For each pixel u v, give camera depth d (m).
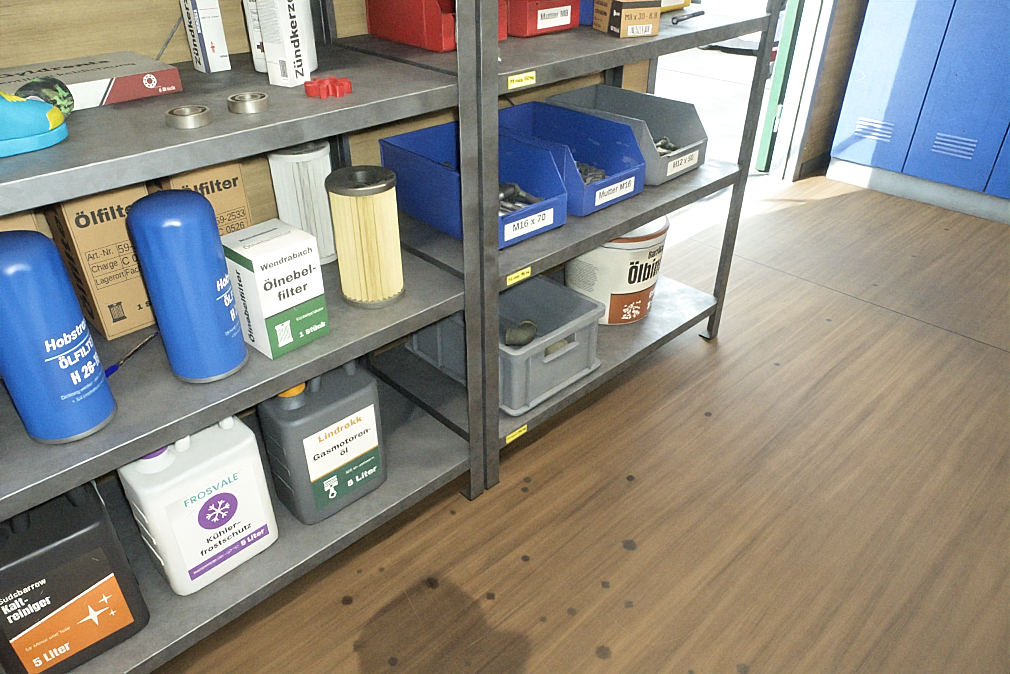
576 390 1.636
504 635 1.239
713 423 1.721
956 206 2.807
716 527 1.444
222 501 1.135
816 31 2.788
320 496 1.269
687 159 1.709
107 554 1.016
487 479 1.516
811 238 2.608
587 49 1.261
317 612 1.280
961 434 1.683
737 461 1.608
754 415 1.746
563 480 1.560
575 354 1.623
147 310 1.139
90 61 1.040
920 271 2.385
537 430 1.702
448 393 1.627
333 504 1.301
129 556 1.237
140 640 1.099
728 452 1.634
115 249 1.068
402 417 1.555
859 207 2.853
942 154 2.756
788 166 3.075
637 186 1.600
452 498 1.515
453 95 1.055
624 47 1.280
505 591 1.316
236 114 0.916
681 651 1.212
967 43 2.566
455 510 1.486
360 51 1.279
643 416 1.745
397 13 1.289
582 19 1.474
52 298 0.827
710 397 1.808
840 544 1.406
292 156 1.215
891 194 2.967
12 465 0.876
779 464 1.599
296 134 0.906
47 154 0.783
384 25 1.332
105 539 1.005
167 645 1.092
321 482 1.257
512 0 1.335
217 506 1.132
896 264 2.429
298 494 1.250
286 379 1.048
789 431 1.695
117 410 0.967
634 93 1.838
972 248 2.532
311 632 1.246
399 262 1.201
